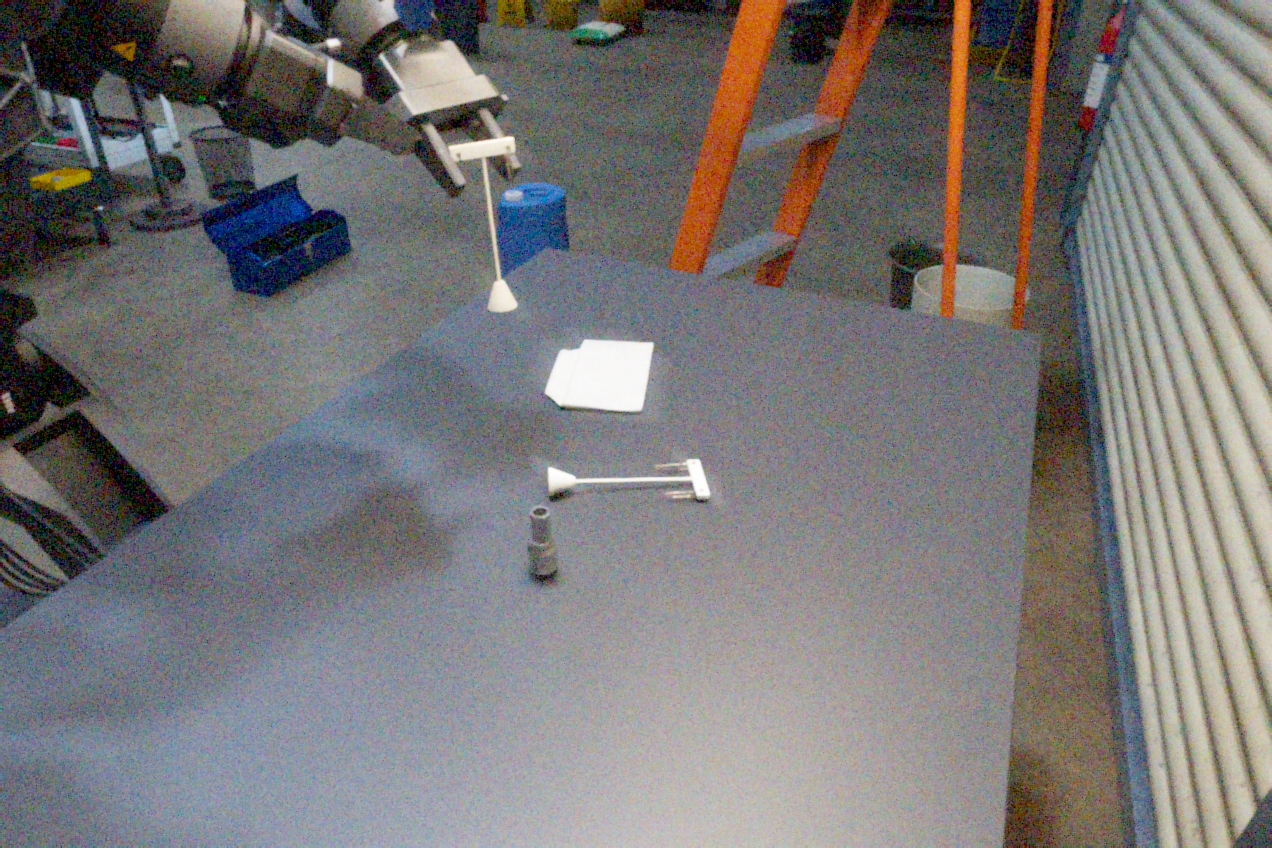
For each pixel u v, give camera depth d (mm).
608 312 1144
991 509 793
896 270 2872
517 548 743
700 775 557
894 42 8038
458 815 532
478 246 3576
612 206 4016
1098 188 3167
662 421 917
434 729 586
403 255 3486
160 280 3259
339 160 4629
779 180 4376
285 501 796
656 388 976
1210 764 1176
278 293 3165
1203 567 1338
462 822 528
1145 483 1754
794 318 1132
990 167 4598
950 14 8817
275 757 566
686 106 5758
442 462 851
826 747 576
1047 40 1593
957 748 575
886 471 843
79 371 1036
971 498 807
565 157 4705
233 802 539
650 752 571
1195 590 1360
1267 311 1320
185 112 5530
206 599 689
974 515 786
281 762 563
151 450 2303
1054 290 3234
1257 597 1133
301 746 573
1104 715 1594
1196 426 1514
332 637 655
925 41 8100
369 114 618
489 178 4372
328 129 583
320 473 834
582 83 6368
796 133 1824
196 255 3473
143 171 4439
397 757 567
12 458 942
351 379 2632
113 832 521
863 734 584
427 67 722
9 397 987
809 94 6100
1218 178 1703
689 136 5099
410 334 2891
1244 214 1506
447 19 7144
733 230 3756
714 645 651
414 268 3373
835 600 692
